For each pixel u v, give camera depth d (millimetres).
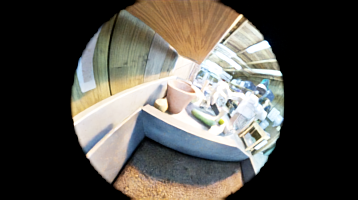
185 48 192
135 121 92
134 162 78
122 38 65
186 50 213
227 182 68
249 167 77
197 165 111
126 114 140
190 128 102
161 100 184
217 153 111
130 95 134
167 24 69
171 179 73
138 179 55
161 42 179
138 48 116
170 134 110
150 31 109
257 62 1046
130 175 54
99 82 67
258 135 1056
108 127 86
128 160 82
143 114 105
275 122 561
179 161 112
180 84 346
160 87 301
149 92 222
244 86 2011
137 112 92
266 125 828
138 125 104
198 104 517
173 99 261
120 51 79
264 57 683
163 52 229
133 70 143
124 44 78
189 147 118
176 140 115
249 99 215
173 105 279
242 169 93
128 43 84
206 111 466
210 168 110
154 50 176
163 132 113
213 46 97
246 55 1288
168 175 79
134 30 73
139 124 107
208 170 106
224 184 65
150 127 118
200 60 288
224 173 95
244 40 818
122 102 115
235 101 2529
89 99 54
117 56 80
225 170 104
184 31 83
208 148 107
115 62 83
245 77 2572
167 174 81
